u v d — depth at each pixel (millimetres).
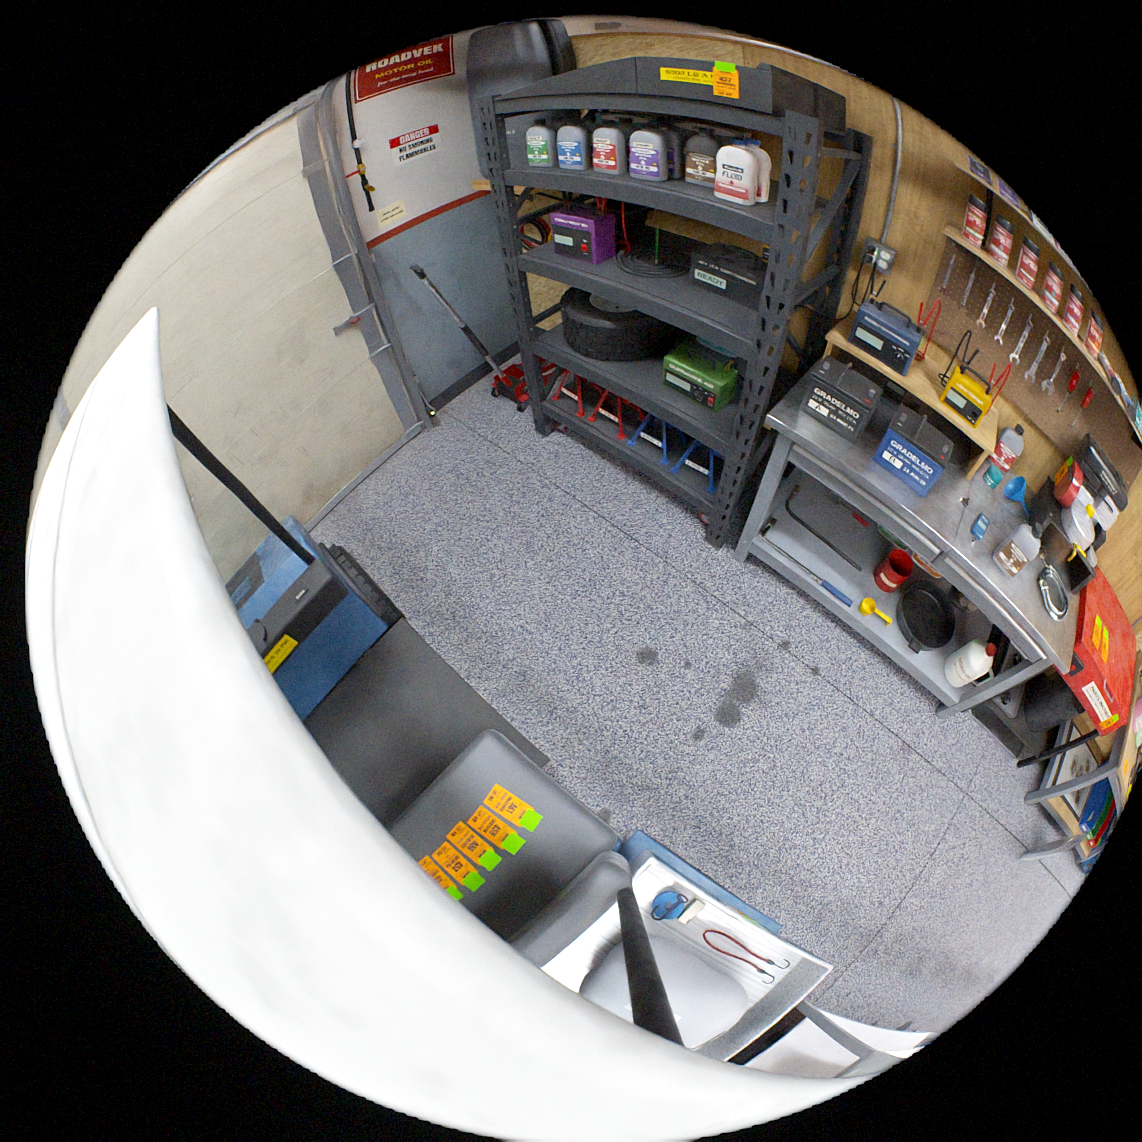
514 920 944
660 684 1864
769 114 531
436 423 2525
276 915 75
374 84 671
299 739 110
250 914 74
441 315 2124
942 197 667
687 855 1565
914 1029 844
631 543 2137
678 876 929
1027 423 1043
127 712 97
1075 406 774
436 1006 68
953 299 955
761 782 1671
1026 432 1070
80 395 605
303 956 70
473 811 1073
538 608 2022
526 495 2272
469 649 1953
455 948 81
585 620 1991
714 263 1203
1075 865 1004
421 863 1007
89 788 77
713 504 1928
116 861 63
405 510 2273
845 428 1225
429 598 2060
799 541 1885
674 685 1859
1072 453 898
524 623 1995
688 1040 676
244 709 104
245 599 1206
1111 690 780
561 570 2093
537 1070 59
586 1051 65
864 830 1535
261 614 1199
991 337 935
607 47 715
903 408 1110
